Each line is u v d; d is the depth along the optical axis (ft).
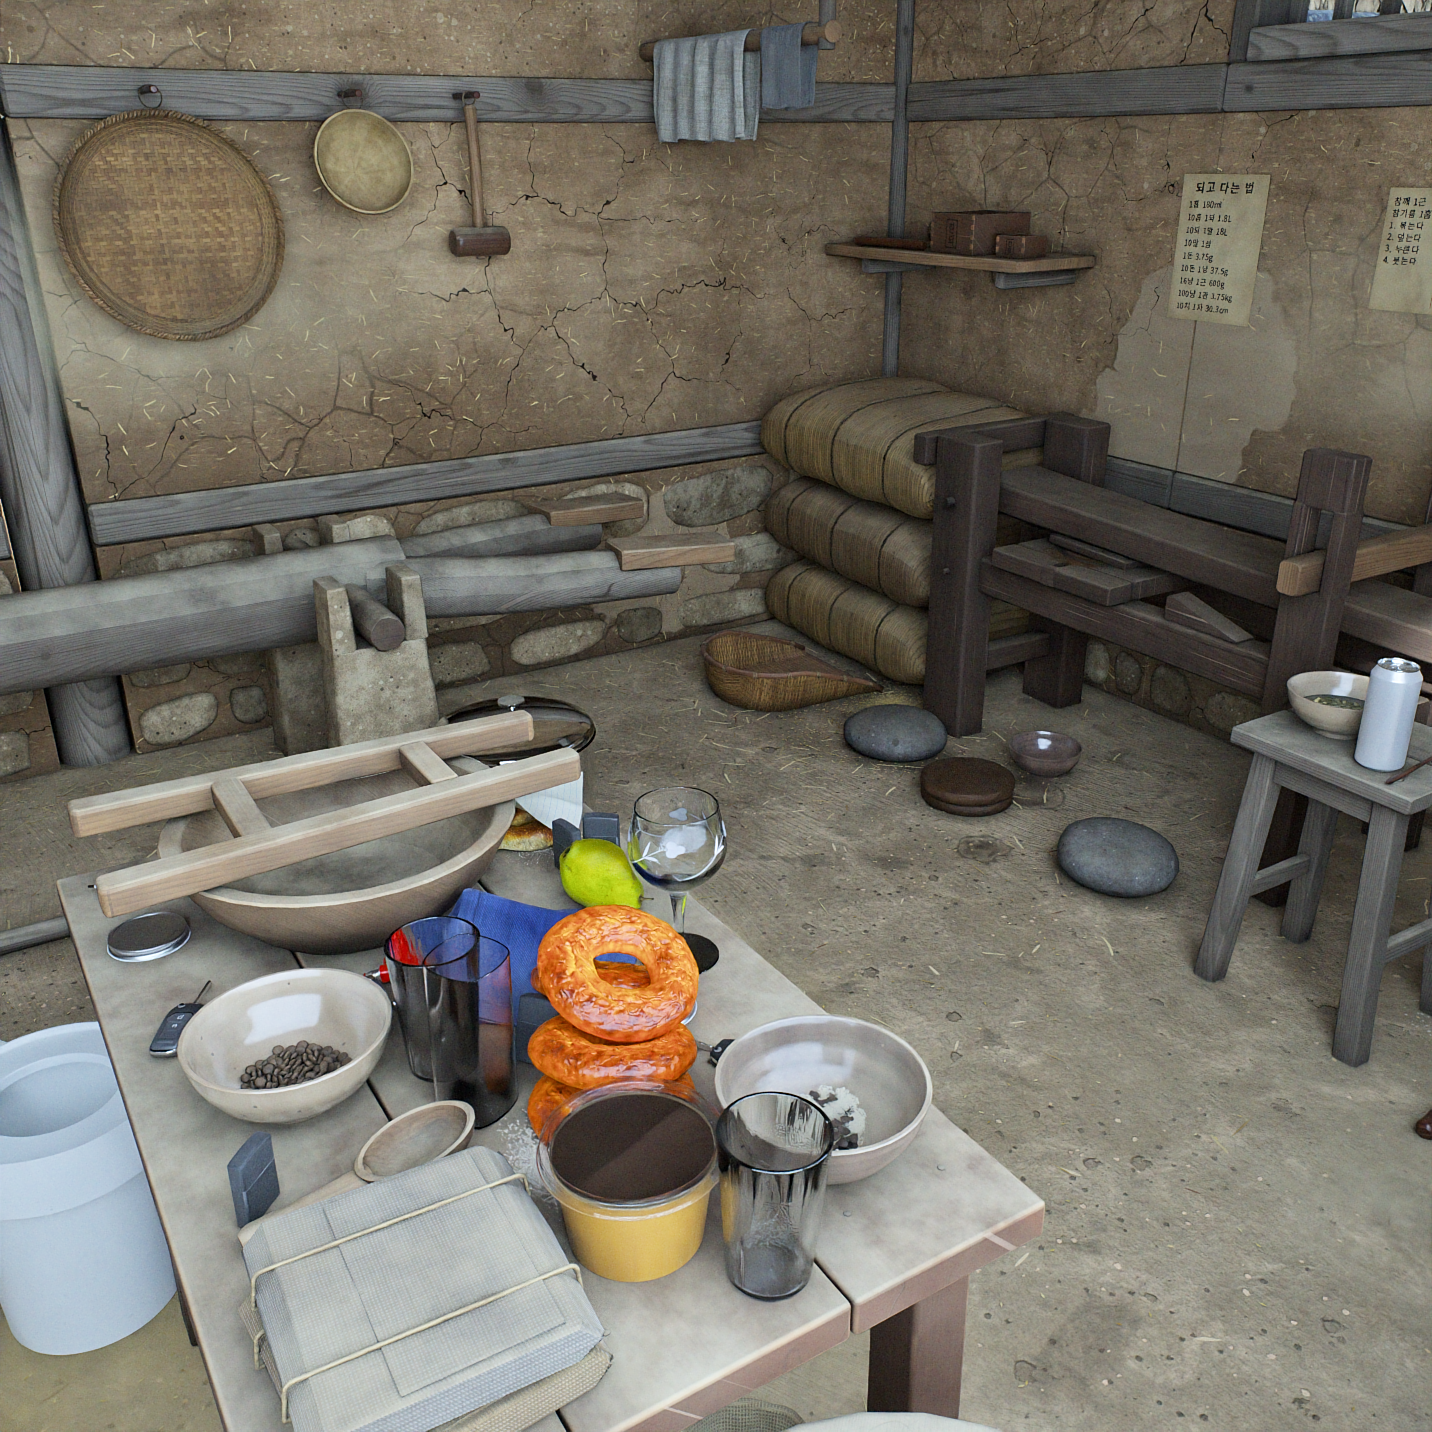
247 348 9.766
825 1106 3.343
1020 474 10.154
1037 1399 4.981
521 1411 2.607
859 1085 3.464
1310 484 7.294
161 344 9.461
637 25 10.495
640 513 11.035
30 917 8.123
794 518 11.782
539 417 11.140
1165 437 10.281
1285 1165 6.096
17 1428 4.920
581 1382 2.684
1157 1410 4.939
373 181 9.660
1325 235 8.847
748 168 11.398
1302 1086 6.597
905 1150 3.360
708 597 12.551
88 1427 4.918
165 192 8.916
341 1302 2.647
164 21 8.847
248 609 8.749
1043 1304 5.379
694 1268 3.016
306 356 10.000
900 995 7.304
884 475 10.500
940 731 9.989
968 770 9.496
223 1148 3.390
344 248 9.891
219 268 9.208
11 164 8.866
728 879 8.461
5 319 8.845
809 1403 4.968
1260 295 9.339
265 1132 3.174
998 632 11.273
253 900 3.861
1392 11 8.308
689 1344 2.828
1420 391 8.525
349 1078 3.356
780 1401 4.976
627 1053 3.342
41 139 8.707
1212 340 9.744
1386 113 8.351
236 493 10.013
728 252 11.559
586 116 10.467
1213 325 9.711
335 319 10.022
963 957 7.639
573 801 5.123
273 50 9.230
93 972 4.113
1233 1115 6.404
